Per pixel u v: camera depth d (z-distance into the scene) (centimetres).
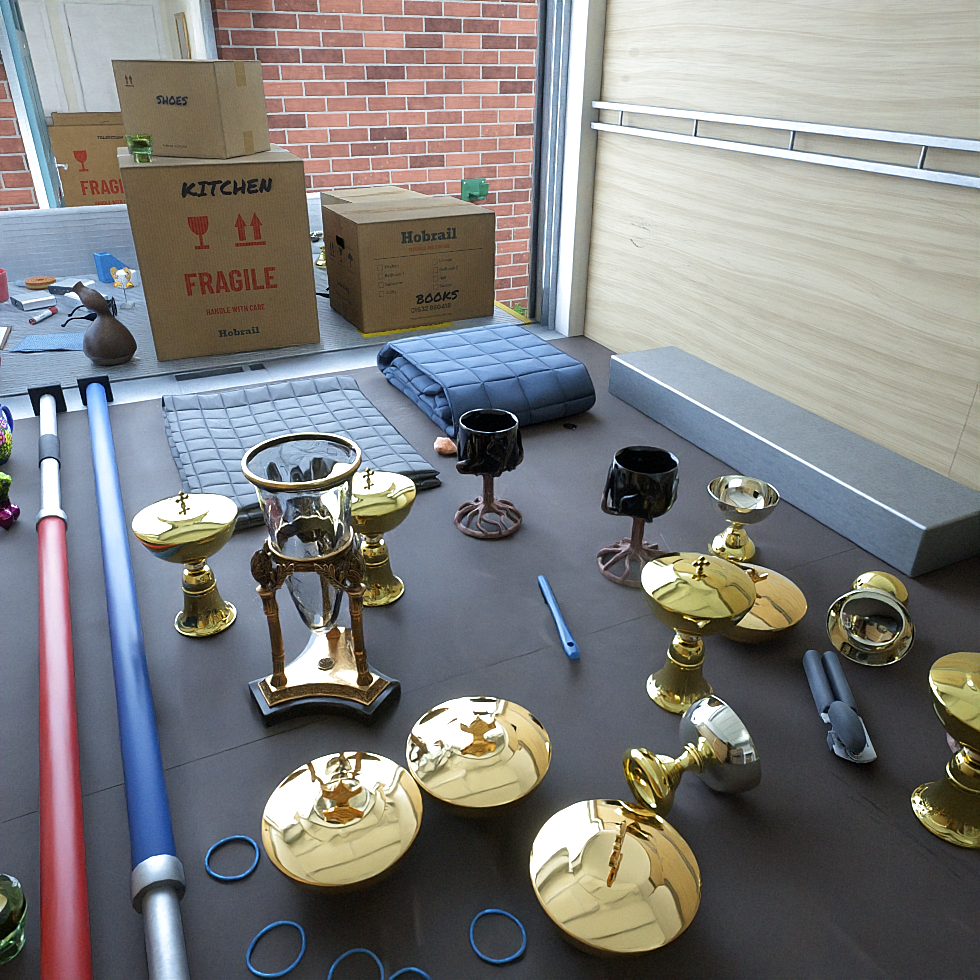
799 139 159.7
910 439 150.8
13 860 86.0
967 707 81.2
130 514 149.6
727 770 89.0
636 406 195.5
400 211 246.7
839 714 98.7
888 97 140.8
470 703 98.4
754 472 162.7
